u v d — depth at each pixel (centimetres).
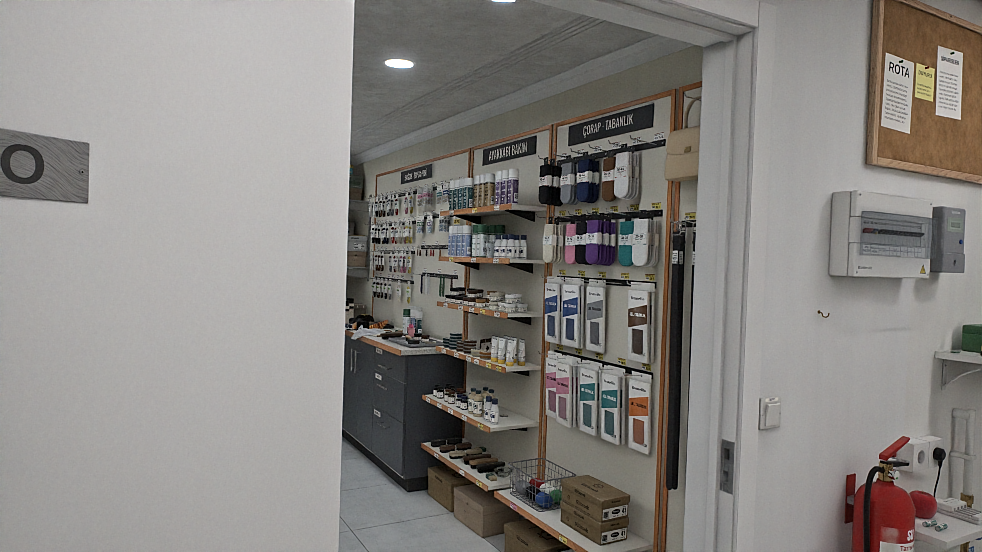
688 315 255.8
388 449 424.3
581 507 276.8
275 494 94.3
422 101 390.3
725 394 166.2
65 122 68.1
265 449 92.4
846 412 186.0
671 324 254.9
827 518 183.4
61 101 67.7
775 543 172.6
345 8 102.6
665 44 269.8
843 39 179.2
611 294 296.3
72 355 69.6
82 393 70.6
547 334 330.7
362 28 272.1
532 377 351.9
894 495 174.1
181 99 79.2
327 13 99.3
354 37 283.7
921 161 197.5
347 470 445.7
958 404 216.4
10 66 63.6
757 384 164.9
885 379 195.0
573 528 281.1
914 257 180.5
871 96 184.5
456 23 262.7
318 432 101.2
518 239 349.2
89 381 71.2
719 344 166.7
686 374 256.1
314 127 98.0
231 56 85.0
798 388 175.0
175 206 79.1
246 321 88.8
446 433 418.2
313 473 100.6
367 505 384.4
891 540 172.5
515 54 295.5
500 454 379.9
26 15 64.6
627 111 288.3
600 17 155.8
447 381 417.2
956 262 199.2
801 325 174.7
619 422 282.5
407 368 403.7
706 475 171.1
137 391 75.9
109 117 71.9
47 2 66.2
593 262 288.6
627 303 286.8
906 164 192.2
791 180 170.6
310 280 98.5
